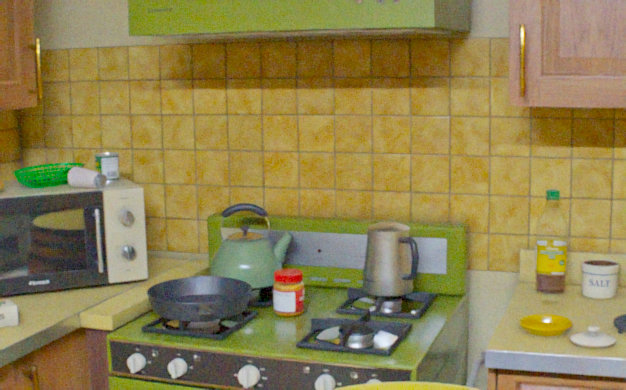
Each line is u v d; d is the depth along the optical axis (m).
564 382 1.876
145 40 2.721
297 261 2.574
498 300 2.490
